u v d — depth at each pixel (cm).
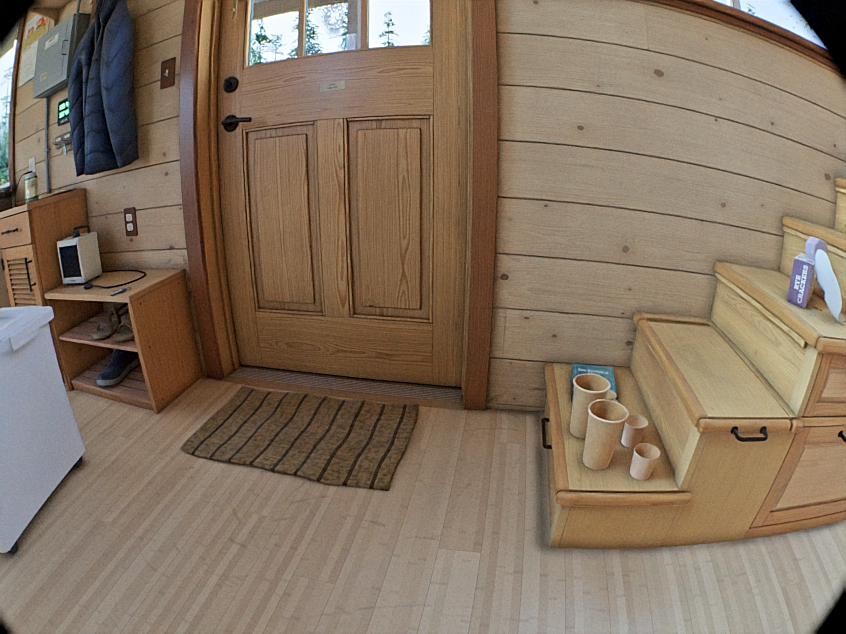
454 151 131.9
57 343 145.4
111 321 153.7
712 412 74.8
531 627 73.2
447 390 161.8
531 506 107.0
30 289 130.4
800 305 77.4
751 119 95.9
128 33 109.6
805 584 62.0
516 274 132.2
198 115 131.5
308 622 75.0
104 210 153.0
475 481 117.2
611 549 90.2
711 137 102.5
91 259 144.8
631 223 119.0
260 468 120.8
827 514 75.8
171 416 142.8
